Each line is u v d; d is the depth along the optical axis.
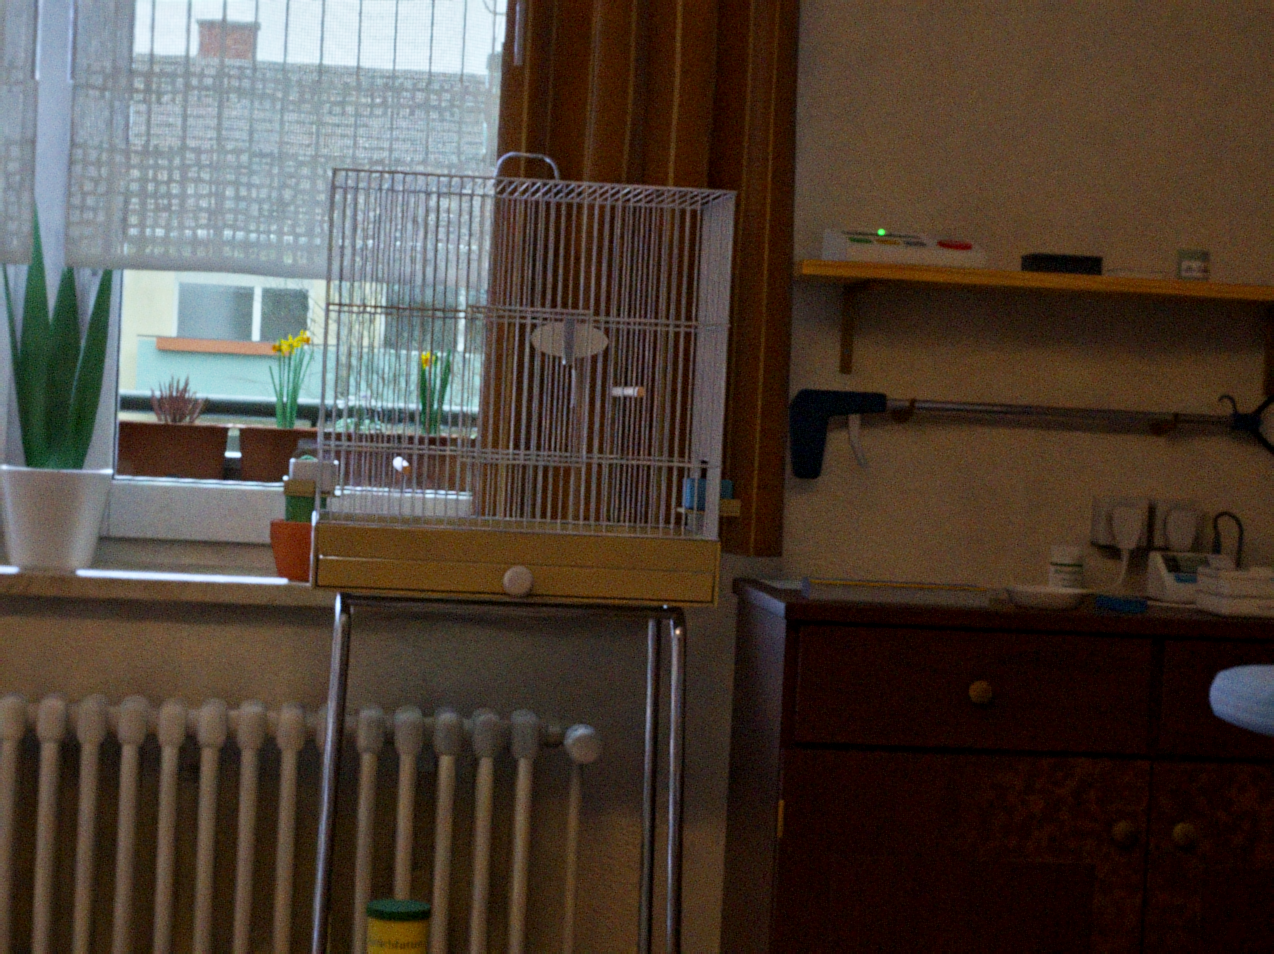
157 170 3.479
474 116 3.513
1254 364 3.728
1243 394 3.728
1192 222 3.711
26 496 3.509
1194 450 3.723
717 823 3.664
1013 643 3.281
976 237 3.677
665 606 3.178
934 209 3.669
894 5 3.653
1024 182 3.682
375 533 3.039
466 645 3.617
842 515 3.669
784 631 3.272
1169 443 3.718
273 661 3.588
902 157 3.661
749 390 3.488
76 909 3.423
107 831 3.570
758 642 3.455
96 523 3.560
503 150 3.448
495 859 3.631
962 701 3.276
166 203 3.475
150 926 3.581
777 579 3.625
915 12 3.656
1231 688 1.523
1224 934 3.319
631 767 3.648
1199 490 3.725
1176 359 3.715
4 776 3.404
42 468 3.550
